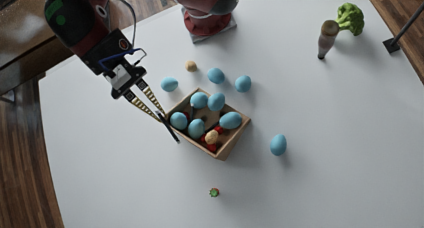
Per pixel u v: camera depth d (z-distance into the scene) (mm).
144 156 919
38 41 1379
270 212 880
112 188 882
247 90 960
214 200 886
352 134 958
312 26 1076
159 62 1021
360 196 899
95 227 838
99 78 999
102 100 973
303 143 946
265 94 993
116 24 1909
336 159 933
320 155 936
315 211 883
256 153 934
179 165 915
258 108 978
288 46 1048
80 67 1012
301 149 941
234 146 939
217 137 862
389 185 910
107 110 963
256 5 1099
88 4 405
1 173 1548
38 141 1635
